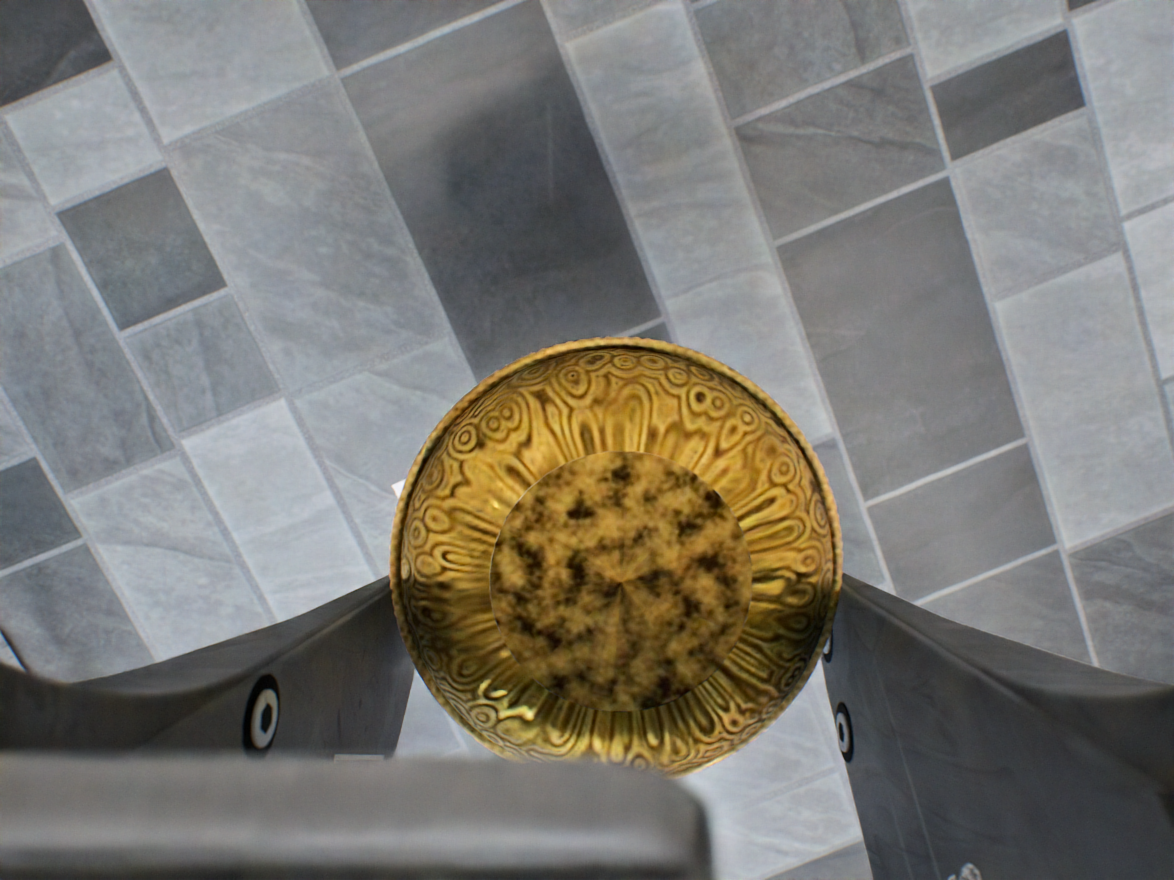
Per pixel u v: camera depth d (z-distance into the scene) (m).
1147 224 0.260
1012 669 0.091
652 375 0.128
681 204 0.249
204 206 0.240
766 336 0.259
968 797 0.095
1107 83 0.250
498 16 0.235
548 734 0.126
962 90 0.248
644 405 0.125
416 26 0.234
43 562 0.259
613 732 0.126
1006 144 0.252
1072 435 0.273
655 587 0.125
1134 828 0.066
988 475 0.274
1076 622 0.287
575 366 0.130
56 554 0.258
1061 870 0.076
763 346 0.260
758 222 0.252
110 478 0.255
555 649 0.125
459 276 0.249
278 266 0.245
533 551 0.124
